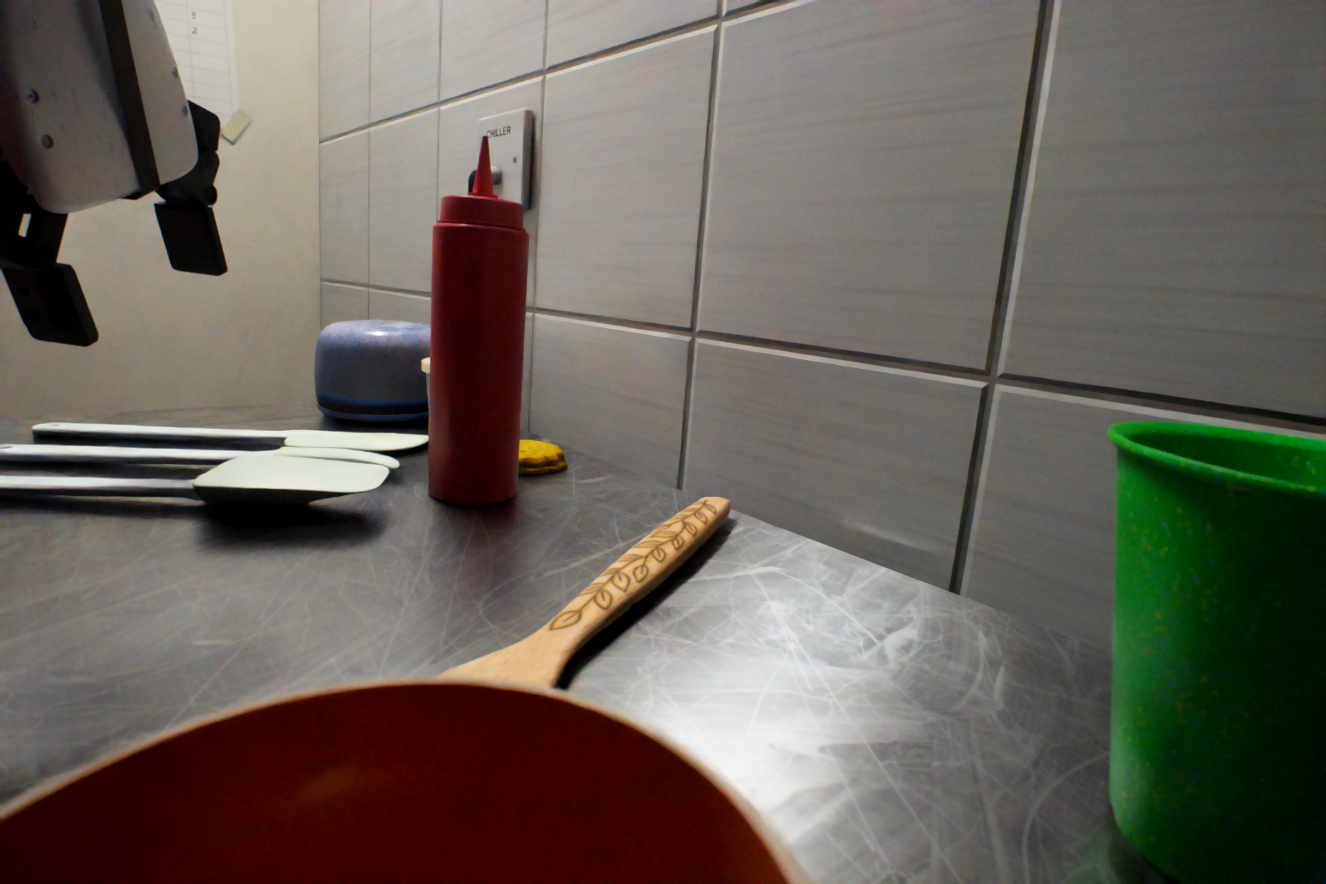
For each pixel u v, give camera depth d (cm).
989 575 33.1
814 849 16.5
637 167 49.6
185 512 34.6
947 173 33.3
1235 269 25.5
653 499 42.8
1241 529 13.7
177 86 34.1
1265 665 13.7
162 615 24.7
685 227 46.5
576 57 54.0
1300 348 24.3
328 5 93.6
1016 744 21.1
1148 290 27.6
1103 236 28.6
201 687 20.8
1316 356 24.0
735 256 43.5
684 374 47.6
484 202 36.5
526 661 22.2
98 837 6.9
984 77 31.7
